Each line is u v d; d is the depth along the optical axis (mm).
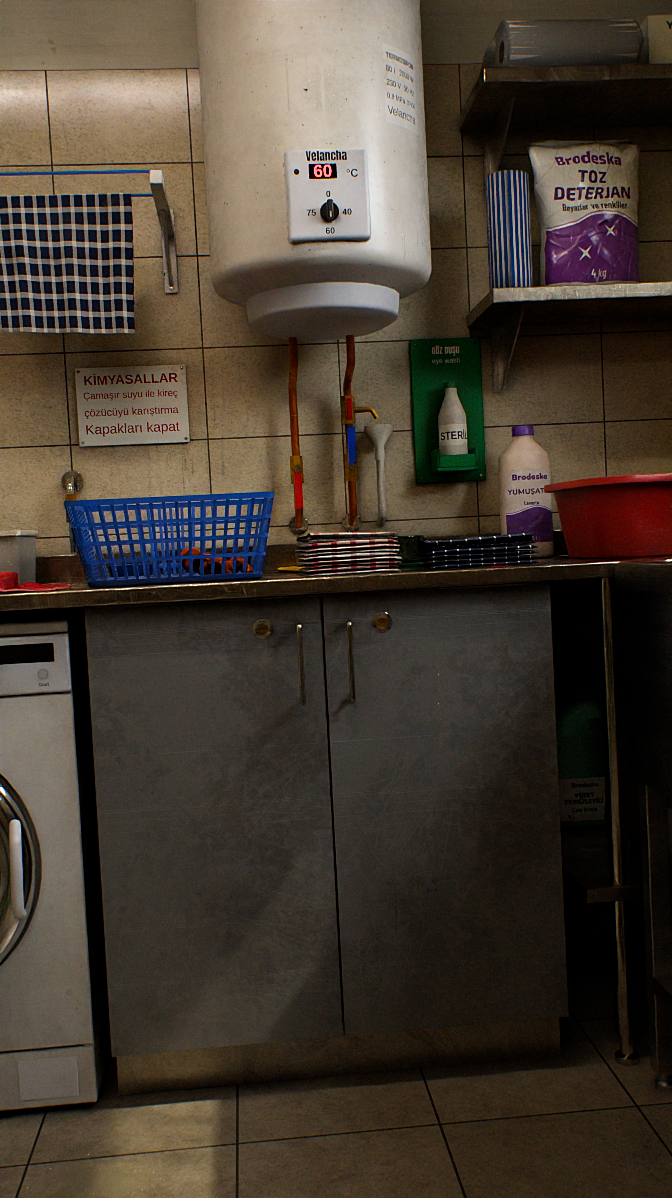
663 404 2540
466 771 1924
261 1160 1738
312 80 1990
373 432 2408
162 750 1878
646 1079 1930
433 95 2464
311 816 1904
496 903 1939
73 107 2400
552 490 2185
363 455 2487
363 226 1996
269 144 2011
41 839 1887
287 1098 1926
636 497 2022
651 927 1867
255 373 2459
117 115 2409
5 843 1835
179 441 2444
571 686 2552
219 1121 1862
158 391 2435
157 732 1876
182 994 1900
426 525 2506
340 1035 1926
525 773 1933
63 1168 1746
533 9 2474
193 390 2449
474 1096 1900
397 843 1919
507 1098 1888
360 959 1923
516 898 1941
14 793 1887
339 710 1900
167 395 2437
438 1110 1860
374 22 2020
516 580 1885
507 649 1920
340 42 1993
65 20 2391
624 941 1973
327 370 2472
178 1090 1976
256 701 1887
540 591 1920
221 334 2449
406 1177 1671
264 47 2003
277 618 1884
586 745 2347
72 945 1900
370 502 2493
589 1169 1669
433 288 2483
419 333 2485
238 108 2039
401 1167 1698
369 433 2415
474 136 2476
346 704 1901
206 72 2111
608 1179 1641
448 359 2484
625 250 2354
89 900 1949
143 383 2432
